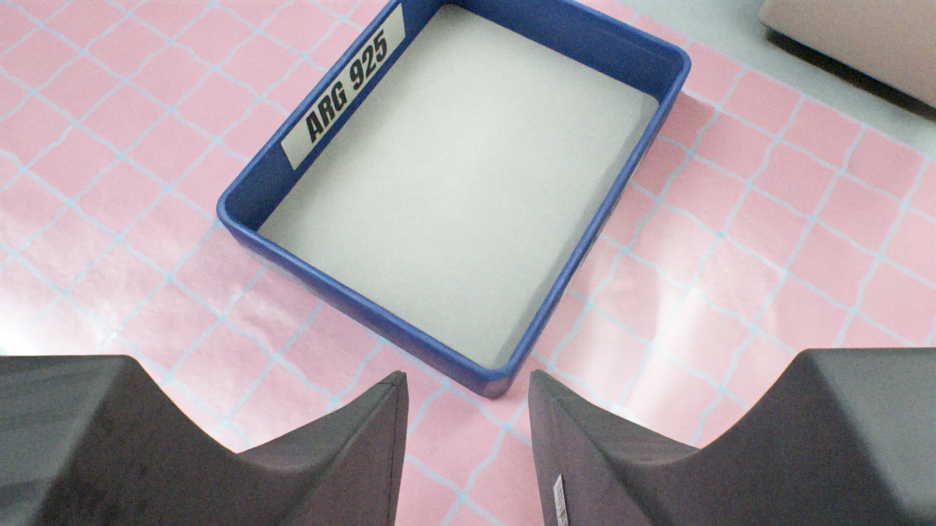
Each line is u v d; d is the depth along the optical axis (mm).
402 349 204
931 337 207
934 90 226
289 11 259
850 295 212
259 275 213
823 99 245
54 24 255
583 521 90
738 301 211
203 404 197
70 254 216
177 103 241
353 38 254
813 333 207
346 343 205
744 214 224
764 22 245
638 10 261
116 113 239
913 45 218
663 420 196
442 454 191
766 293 212
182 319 207
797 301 211
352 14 259
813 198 227
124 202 224
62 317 207
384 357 203
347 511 85
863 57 232
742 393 199
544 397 120
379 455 108
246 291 211
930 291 213
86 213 222
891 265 217
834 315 209
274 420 195
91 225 220
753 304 211
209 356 203
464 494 187
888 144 236
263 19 258
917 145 237
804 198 227
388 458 118
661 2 263
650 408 197
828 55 240
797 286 213
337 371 201
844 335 207
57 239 218
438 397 198
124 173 229
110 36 253
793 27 239
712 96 244
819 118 240
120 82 244
